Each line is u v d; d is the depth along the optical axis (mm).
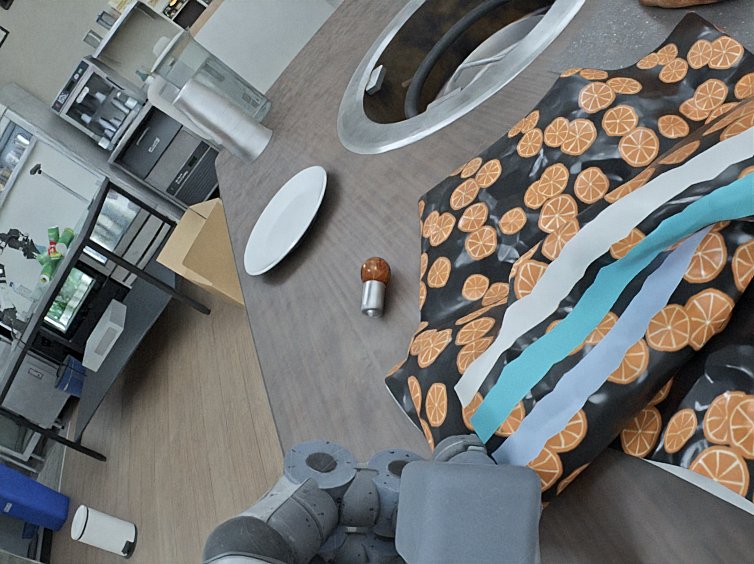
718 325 178
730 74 239
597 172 278
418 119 492
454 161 415
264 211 632
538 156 320
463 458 195
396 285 389
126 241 3684
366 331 388
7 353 3863
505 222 321
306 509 144
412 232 408
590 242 196
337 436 351
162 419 2590
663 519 176
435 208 380
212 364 2441
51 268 2706
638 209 175
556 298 218
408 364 296
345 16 950
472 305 314
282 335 479
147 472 2419
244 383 2106
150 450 2520
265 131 857
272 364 466
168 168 3638
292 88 931
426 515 70
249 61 2224
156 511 2144
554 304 219
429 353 279
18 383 3996
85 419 2939
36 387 4073
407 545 77
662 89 276
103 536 2068
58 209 3241
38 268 3359
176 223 3567
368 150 540
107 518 2136
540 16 600
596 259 200
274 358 469
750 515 151
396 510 156
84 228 2449
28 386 4042
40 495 3088
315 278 487
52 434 2811
